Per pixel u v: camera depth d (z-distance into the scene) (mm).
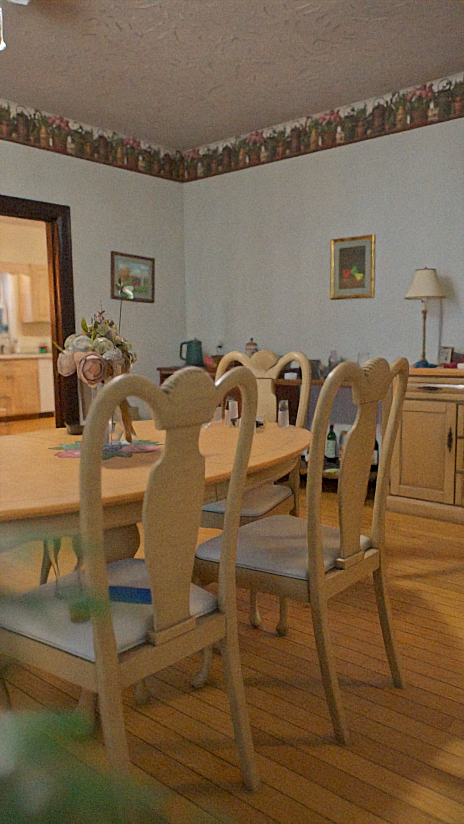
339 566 1874
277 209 5006
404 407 3946
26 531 338
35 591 305
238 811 1525
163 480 1368
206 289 5587
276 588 1840
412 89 4201
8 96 4270
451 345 4211
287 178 4914
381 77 4041
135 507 1618
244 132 5096
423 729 1830
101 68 3847
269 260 5108
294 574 1814
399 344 4452
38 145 4542
